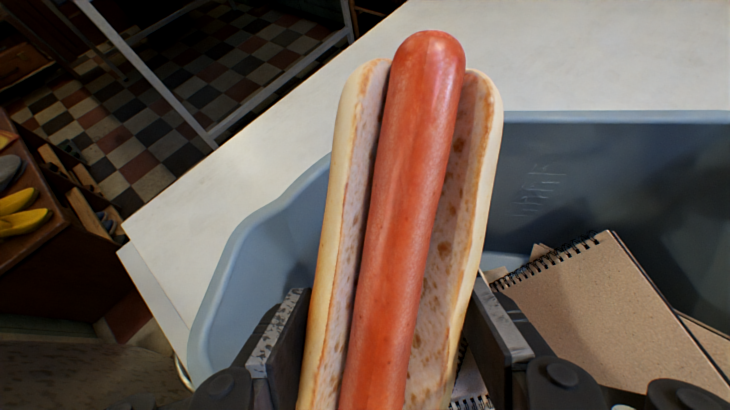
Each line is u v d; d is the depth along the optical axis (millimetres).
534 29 678
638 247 260
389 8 2006
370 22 2104
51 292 990
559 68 596
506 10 736
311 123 612
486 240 379
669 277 229
